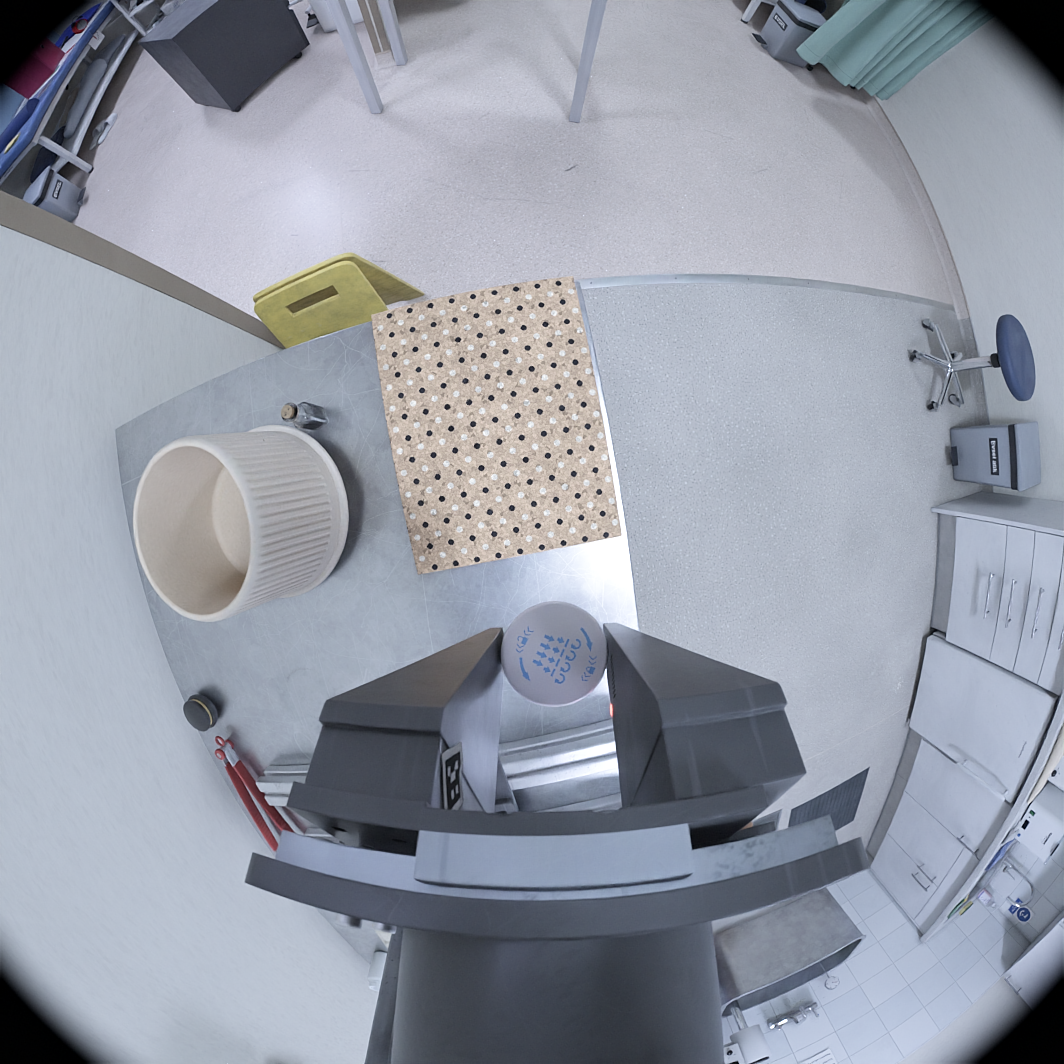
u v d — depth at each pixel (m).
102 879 0.169
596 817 0.052
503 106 1.016
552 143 1.056
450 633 0.408
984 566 1.033
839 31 0.512
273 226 1.050
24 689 0.179
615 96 1.017
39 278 0.188
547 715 0.427
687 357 1.197
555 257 1.132
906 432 1.266
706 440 1.239
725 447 1.245
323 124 0.979
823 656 1.387
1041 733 0.627
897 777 1.550
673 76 0.994
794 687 1.399
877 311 1.186
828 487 1.282
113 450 0.364
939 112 0.605
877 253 1.143
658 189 1.099
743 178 1.091
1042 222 0.454
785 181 1.091
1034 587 0.767
